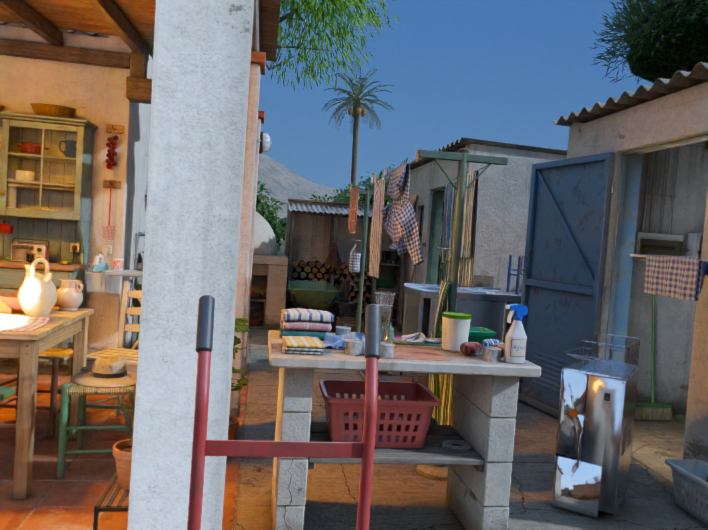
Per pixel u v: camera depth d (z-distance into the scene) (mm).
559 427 3155
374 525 2837
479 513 2694
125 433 3840
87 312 3598
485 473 2656
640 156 4479
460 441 2827
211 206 1744
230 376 1911
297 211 9127
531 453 3996
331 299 8166
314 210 9146
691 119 3695
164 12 1696
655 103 4054
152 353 1743
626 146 4336
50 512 2758
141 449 1752
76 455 3435
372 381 1244
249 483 3209
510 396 2649
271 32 4803
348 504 3039
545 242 5160
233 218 1756
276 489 2542
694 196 5170
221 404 1778
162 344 1745
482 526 2665
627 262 4510
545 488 3426
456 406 3074
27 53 5305
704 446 3428
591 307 4598
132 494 1757
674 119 3846
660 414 5024
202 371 1198
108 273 5132
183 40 1707
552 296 5036
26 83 5375
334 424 2661
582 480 3099
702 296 3510
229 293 1766
